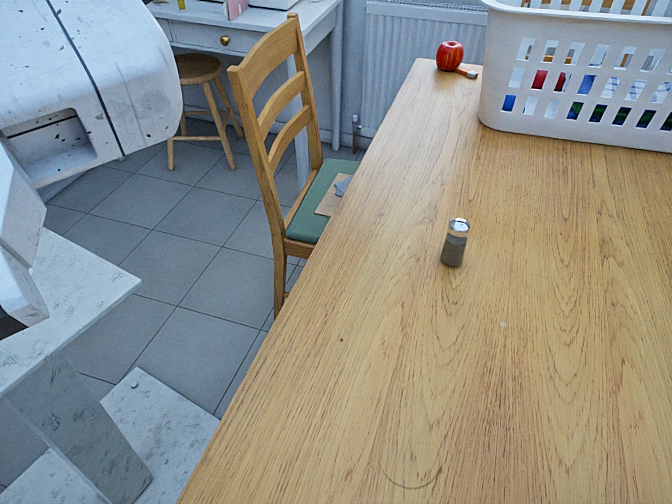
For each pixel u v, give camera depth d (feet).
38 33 0.426
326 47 7.004
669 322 2.233
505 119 3.440
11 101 0.394
